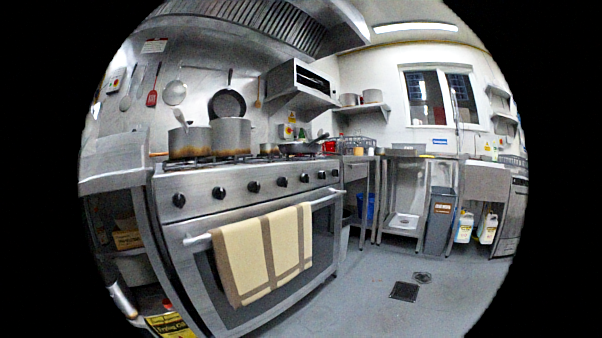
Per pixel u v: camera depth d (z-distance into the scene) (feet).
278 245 1.840
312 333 2.113
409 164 5.935
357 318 2.364
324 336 2.022
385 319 2.163
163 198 1.132
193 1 1.519
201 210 1.423
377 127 6.642
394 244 5.025
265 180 1.989
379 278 3.488
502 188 2.063
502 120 2.402
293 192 2.354
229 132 2.661
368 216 5.799
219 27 2.749
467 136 4.052
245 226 1.520
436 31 3.136
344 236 4.320
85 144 0.447
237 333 1.577
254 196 1.887
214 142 2.663
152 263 1.017
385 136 6.468
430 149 5.256
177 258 1.167
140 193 0.990
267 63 4.291
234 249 1.420
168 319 1.141
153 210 2.314
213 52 3.008
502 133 2.648
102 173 0.649
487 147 3.415
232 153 2.731
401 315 2.132
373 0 2.831
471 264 2.612
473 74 3.189
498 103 2.409
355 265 4.212
